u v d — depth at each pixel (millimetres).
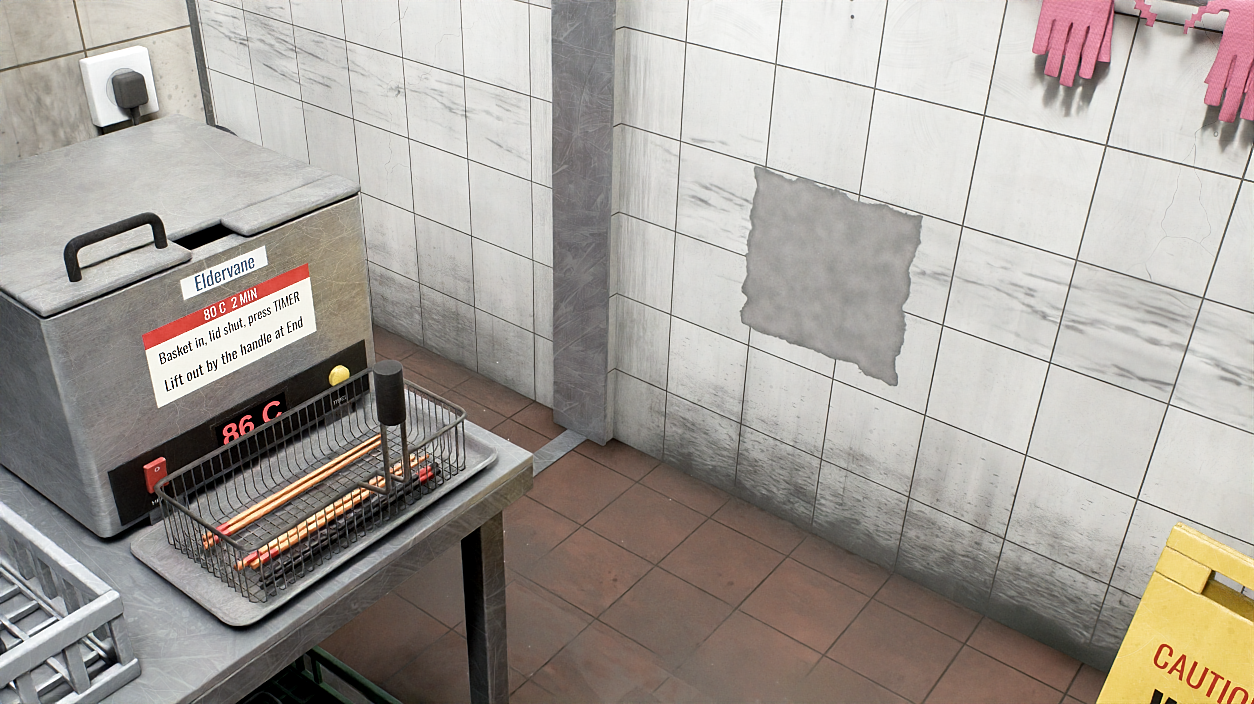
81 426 1096
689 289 2461
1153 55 1710
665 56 2254
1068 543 2139
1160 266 1829
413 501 1229
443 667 2170
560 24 2330
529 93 2517
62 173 1276
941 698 2139
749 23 2109
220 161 1317
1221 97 1677
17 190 1235
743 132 2214
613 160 2415
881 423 2292
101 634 1037
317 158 3089
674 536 2506
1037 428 2082
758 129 2190
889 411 2268
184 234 1167
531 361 2882
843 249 2181
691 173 2332
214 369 1198
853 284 2199
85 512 1160
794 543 2498
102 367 1091
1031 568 2212
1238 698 1670
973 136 1933
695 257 2415
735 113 2208
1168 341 1870
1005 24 1825
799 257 2251
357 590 1158
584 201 2488
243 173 1290
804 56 2067
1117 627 2147
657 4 2217
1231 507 1918
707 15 2158
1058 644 2244
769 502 2570
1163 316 1859
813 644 2246
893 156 2039
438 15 2592
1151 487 1991
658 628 2271
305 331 1282
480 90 2606
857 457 2364
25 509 1223
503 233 2753
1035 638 2272
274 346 1253
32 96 1396
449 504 1249
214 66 3211
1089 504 2079
